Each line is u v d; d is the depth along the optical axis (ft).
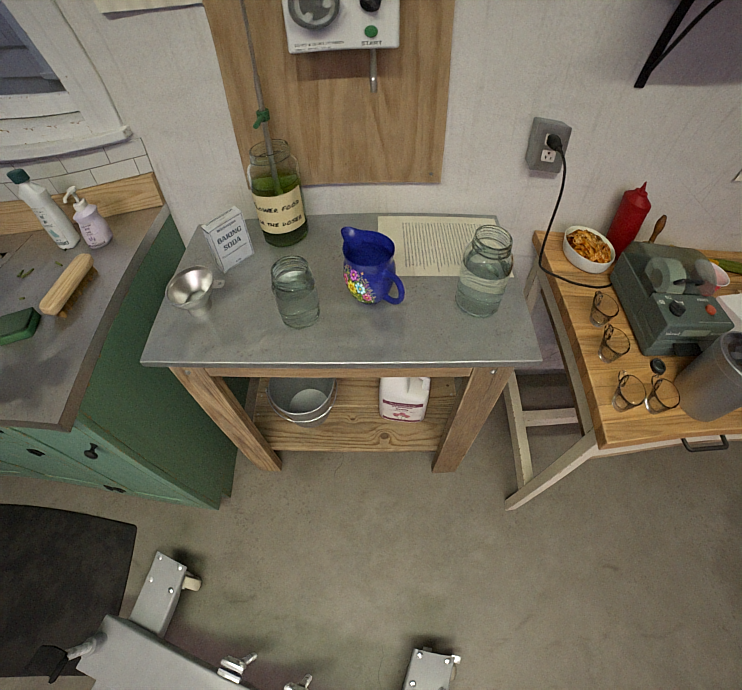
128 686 2.576
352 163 2.622
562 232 3.109
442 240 2.831
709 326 1.968
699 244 3.012
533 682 2.950
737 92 1.948
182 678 2.604
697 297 2.107
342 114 2.295
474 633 3.282
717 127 2.117
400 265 2.679
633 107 2.063
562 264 2.859
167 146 2.450
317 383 4.412
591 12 1.661
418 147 2.499
